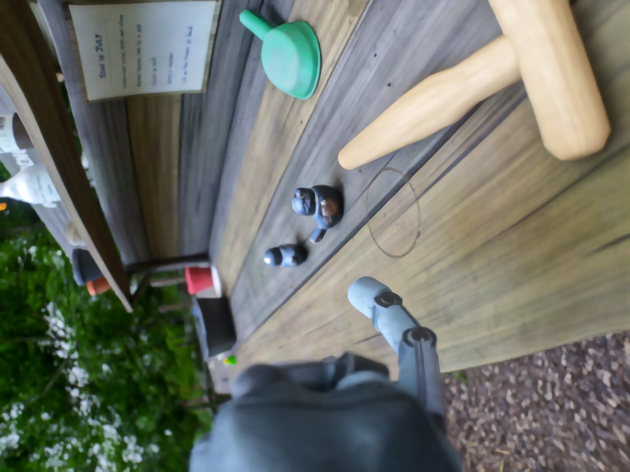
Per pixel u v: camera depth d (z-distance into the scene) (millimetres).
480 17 172
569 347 877
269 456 80
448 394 1430
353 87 314
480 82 159
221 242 1080
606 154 124
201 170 893
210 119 728
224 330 1067
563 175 147
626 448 746
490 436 1185
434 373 145
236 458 82
